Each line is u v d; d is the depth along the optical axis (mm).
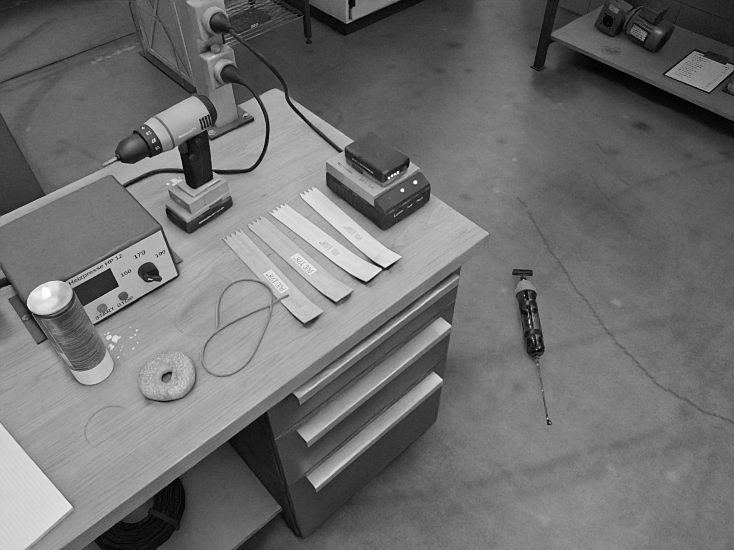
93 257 969
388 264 1101
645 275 2226
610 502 1687
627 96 2981
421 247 1153
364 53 3280
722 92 2694
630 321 2091
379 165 1142
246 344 1013
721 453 1776
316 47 3328
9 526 815
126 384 966
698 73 2790
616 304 2141
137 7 3103
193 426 916
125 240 993
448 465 1763
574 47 2978
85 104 2997
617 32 3014
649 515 1663
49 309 844
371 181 1174
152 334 1029
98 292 1002
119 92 3062
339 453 1363
